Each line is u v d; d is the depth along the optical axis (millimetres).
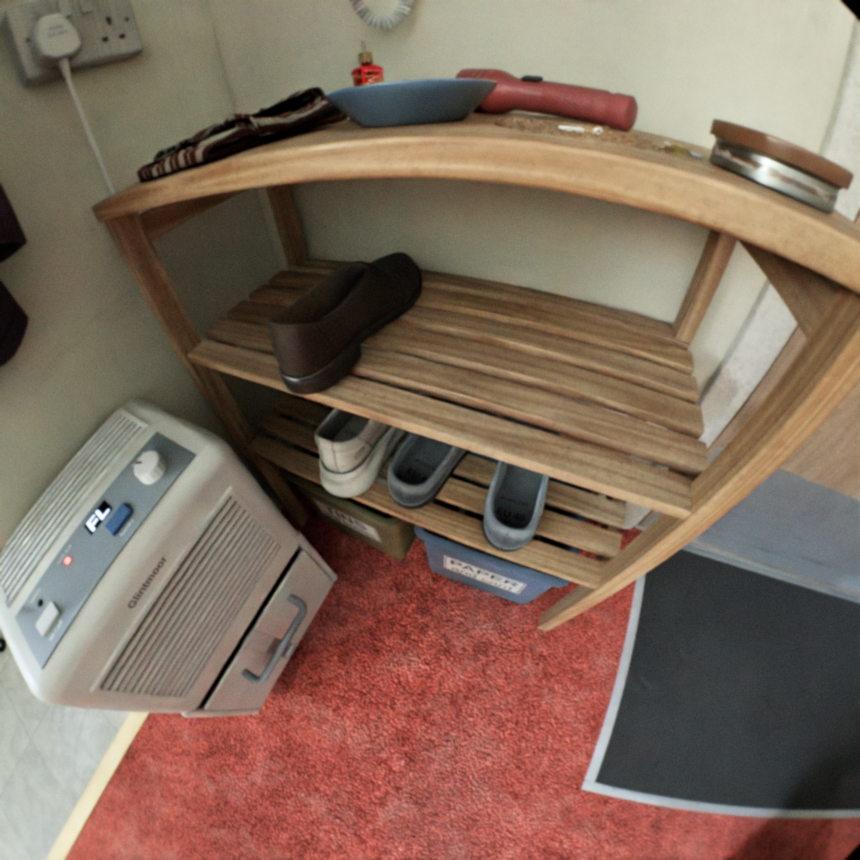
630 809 358
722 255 253
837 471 344
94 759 436
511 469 475
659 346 337
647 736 435
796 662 423
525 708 517
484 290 426
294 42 291
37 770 383
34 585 225
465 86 143
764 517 492
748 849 224
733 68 149
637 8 153
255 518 390
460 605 658
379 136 134
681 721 434
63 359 323
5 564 235
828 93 106
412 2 224
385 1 229
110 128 260
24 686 513
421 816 411
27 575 228
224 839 372
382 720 530
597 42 196
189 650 325
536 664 566
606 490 245
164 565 281
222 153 187
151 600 268
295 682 580
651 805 351
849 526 377
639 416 289
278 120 196
